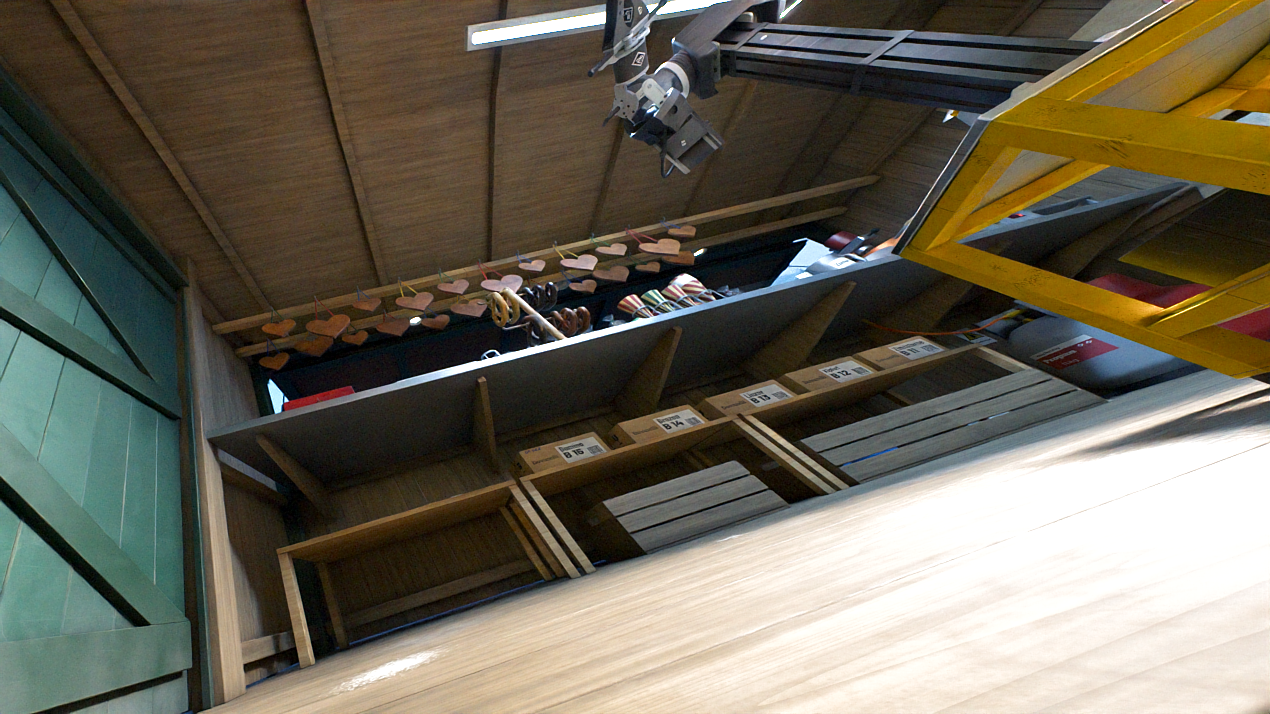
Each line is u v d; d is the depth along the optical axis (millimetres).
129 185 1588
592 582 739
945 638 127
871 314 1839
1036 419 1175
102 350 914
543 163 2004
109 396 893
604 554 1321
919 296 1768
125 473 825
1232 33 418
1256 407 348
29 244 876
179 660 695
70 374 804
